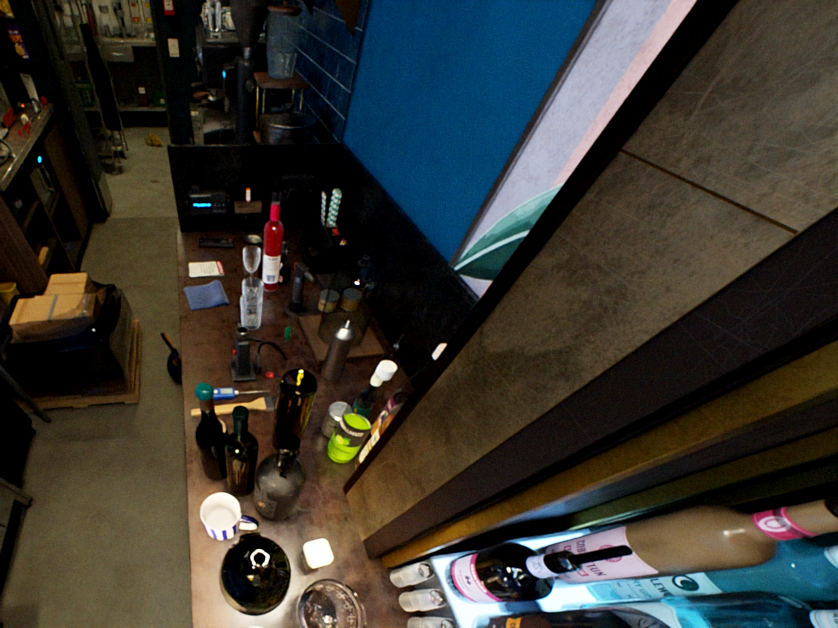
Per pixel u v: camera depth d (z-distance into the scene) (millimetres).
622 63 422
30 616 1501
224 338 1022
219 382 920
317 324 1043
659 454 223
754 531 282
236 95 1654
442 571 566
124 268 3081
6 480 1689
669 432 217
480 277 676
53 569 1614
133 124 5418
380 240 1008
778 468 320
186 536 1721
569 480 283
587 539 408
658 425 222
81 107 3083
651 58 396
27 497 1758
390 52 878
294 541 682
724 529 293
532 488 319
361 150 1083
